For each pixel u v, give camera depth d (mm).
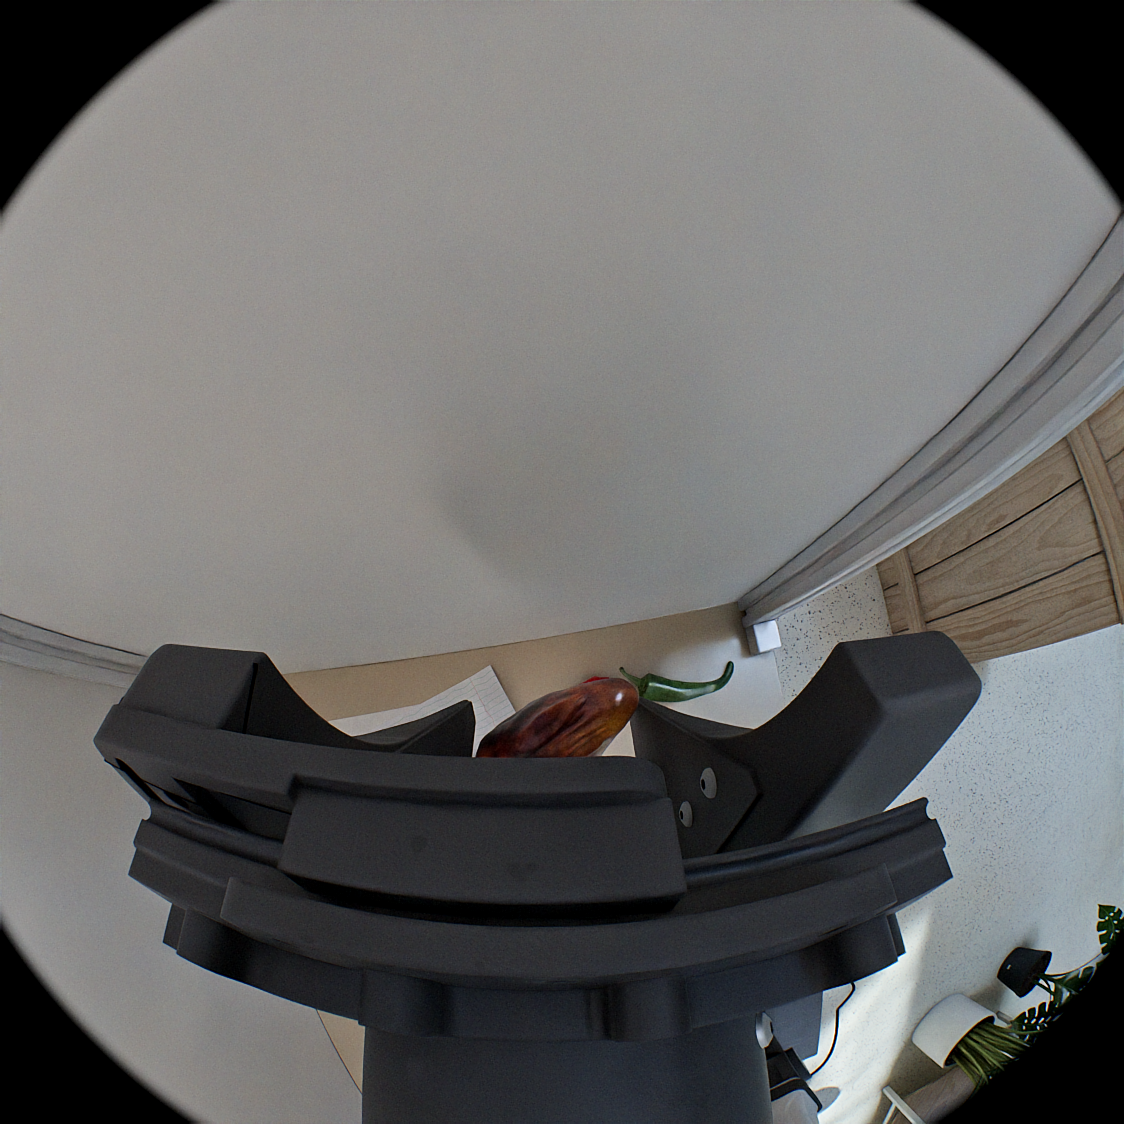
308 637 315
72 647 206
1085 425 409
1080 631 490
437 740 104
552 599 320
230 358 72
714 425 136
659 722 114
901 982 854
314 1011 329
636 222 65
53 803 149
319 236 54
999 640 766
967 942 847
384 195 51
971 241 56
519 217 61
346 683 466
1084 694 1078
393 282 69
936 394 123
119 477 90
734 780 68
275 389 86
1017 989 519
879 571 1319
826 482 194
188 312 56
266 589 203
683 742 95
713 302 86
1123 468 335
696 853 83
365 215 54
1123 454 328
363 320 76
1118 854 685
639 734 137
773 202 59
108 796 216
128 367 60
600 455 145
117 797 227
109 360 55
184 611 209
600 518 196
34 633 165
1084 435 419
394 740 84
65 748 185
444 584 247
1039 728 1085
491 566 231
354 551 182
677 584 342
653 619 471
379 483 136
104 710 245
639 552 250
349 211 52
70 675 208
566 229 65
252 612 234
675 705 445
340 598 239
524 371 101
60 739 182
